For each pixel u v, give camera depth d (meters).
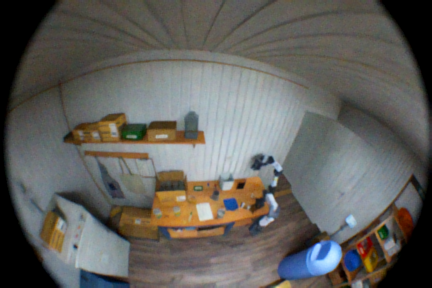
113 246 0.722
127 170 1.301
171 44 0.589
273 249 1.419
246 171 1.683
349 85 0.412
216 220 1.148
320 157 1.854
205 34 0.426
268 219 0.889
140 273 0.816
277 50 0.453
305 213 2.010
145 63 0.763
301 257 0.845
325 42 0.179
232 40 0.463
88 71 0.594
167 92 0.945
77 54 0.233
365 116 0.956
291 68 0.786
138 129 0.907
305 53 0.344
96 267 0.300
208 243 1.515
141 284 0.662
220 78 0.976
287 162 3.004
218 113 1.146
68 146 0.759
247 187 1.598
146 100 0.935
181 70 0.877
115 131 0.808
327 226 1.440
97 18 0.091
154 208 1.134
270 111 1.243
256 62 0.919
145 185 1.487
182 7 0.183
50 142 0.445
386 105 0.194
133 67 0.753
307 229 1.664
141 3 0.117
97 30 0.147
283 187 2.696
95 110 0.819
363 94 0.361
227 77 0.975
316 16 0.101
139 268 0.882
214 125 1.214
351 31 0.069
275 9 0.140
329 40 0.157
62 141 0.649
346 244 0.798
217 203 1.340
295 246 1.400
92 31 0.135
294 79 1.066
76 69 0.511
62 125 0.637
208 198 1.385
